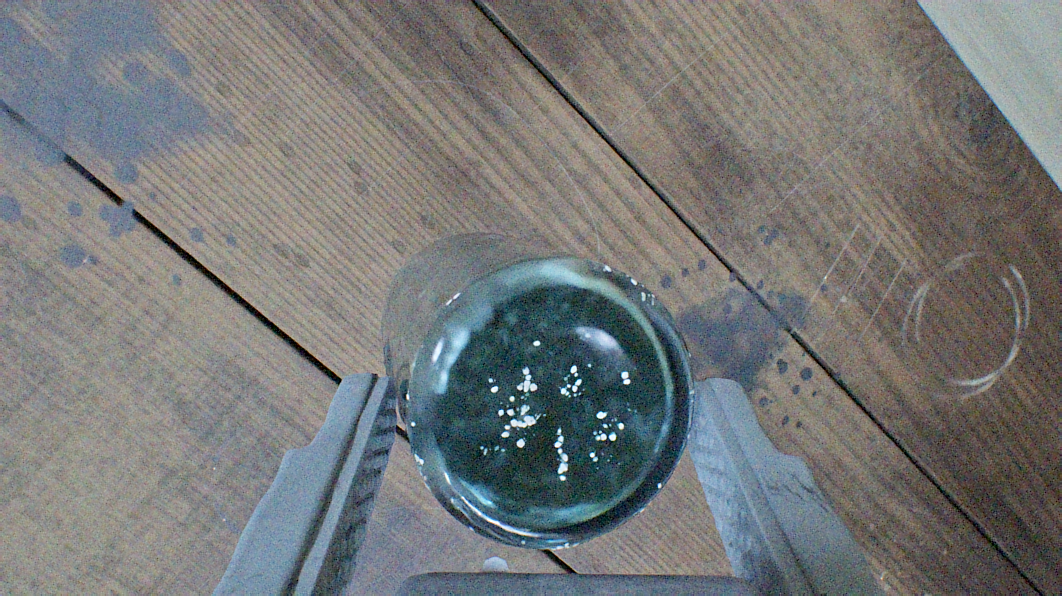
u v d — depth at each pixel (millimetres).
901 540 415
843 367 392
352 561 136
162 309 314
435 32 325
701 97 356
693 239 365
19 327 303
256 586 112
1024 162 402
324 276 327
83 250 304
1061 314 420
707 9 351
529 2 332
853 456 401
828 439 396
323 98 318
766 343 380
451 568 357
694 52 353
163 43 301
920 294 398
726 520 149
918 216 391
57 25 292
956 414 413
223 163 313
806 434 393
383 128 325
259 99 313
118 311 310
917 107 383
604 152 349
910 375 403
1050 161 401
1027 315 415
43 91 294
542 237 347
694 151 359
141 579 325
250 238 319
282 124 316
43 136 296
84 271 305
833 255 383
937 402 409
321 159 321
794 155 371
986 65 380
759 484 141
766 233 373
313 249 325
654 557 381
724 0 353
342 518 131
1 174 294
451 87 330
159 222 310
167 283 313
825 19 366
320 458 144
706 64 355
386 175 328
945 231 396
